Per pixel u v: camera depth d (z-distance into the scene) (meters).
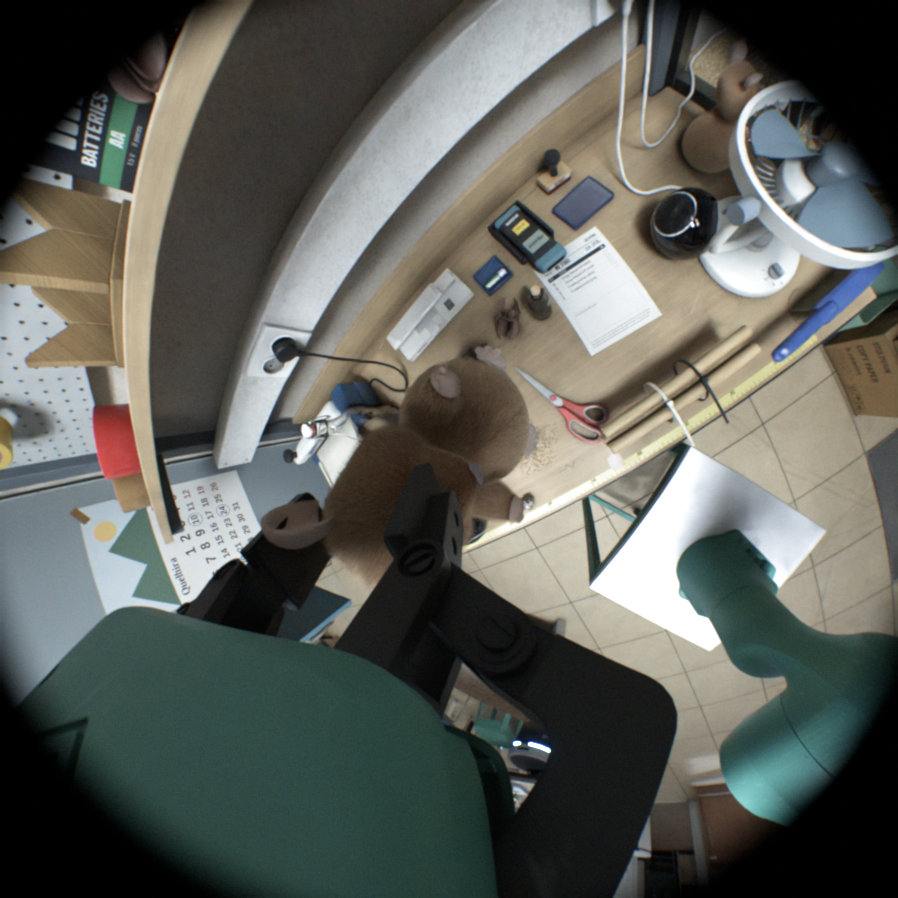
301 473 0.797
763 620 0.176
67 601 0.199
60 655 0.152
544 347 0.432
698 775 0.939
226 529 0.525
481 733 1.371
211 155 0.142
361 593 2.346
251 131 0.146
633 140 0.259
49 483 0.238
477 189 0.347
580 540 1.260
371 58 0.131
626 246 0.325
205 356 0.359
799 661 0.108
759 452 0.767
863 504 0.489
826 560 0.600
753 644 0.168
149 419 0.154
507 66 0.132
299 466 0.805
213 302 0.294
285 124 0.158
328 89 0.145
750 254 0.215
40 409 0.156
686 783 0.987
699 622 0.369
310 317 0.342
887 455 0.407
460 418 0.138
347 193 0.208
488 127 0.263
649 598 0.421
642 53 0.148
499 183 0.351
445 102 0.156
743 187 0.124
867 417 0.456
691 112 0.191
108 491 0.337
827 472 0.592
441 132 0.186
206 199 0.177
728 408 0.299
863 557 0.482
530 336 0.440
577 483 0.448
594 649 1.301
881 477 0.430
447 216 0.378
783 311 0.222
